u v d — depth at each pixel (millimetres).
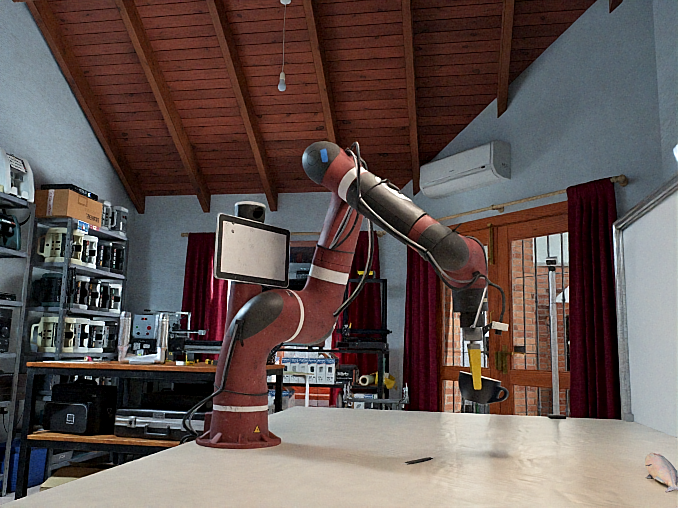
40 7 4819
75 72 5267
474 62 4868
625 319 2339
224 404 1477
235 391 1472
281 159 5868
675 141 3639
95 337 5191
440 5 4551
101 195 5839
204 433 1517
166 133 5790
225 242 1503
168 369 3062
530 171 4712
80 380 3377
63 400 3298
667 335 1900
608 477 1193
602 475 1212
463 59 4859
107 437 3127
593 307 4052
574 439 1729
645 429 2016
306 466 1230
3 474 4102
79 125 5497
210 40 4993
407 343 5441
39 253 4857
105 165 5909
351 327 5752
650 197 1982
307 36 4866
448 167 5169
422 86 5087
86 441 3082
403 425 1962
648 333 2084
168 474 1120
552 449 1534
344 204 1628
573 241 4230
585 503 977
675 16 3631
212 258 6103
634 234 2239
